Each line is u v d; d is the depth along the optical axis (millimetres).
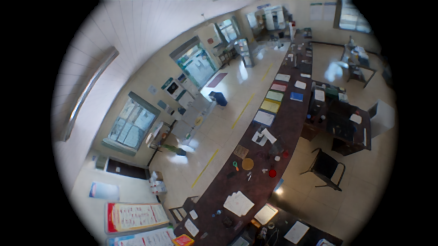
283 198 1361
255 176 1165
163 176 3003
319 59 2469
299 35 2557
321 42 2764
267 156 1234
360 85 1253
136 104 2798
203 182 2282
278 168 1082
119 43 462
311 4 1566
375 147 654
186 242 783
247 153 1390
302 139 1757
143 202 1897
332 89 1132
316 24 2209
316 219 821
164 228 1475
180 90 3760
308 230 522
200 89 4899
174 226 1769
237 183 1214
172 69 3366
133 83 2420
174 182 2655
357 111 776
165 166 3219
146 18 472
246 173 1240
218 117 3237
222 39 4351
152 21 604
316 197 1050
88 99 520
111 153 2272
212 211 1101
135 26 454
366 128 618
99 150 1853
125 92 2297
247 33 5157
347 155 1039
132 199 1679
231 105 3256
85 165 1041
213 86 4438
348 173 885
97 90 643
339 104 861
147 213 1569
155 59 2674
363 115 701
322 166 1026
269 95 1703
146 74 2667
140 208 1550
